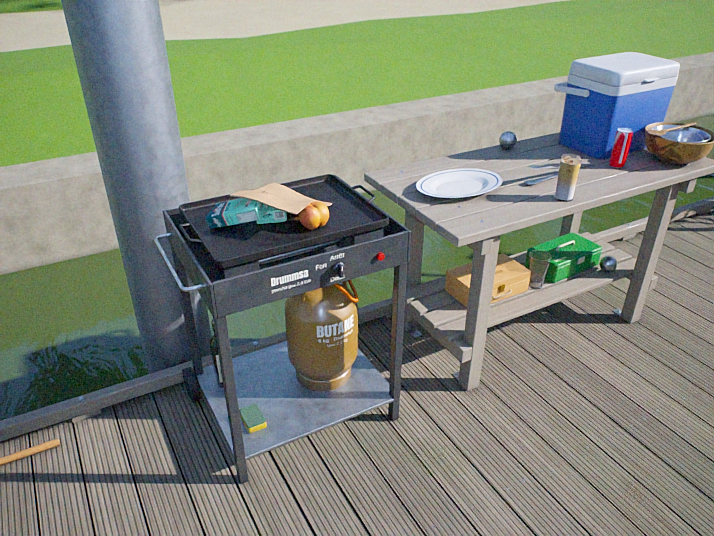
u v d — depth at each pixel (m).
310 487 1.945
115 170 1.964
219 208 1.788
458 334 2.242
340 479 1.972
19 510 1.872
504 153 2.455
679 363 2.466
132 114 1.865
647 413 2.225
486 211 1.994
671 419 2.199
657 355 2.510
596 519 1.843
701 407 2.251
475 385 2.331
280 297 1.670
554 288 2.508
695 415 2.216
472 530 1.811
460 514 1.859
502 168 2.317
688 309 2.796
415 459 2.042
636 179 2.223
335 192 2.006
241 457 1.898
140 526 1.824
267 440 1.968
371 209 1.883
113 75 1.795
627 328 2.669
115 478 1.976
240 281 1.581
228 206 1.772
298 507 1.880
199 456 2.054
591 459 2.042
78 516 1.853
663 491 1.931
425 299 2.439
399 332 1.983
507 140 2.451
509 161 2.379
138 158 1.938
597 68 2.286
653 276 2.625
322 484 1.955
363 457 2.050
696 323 2.700
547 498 1.908
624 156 2.283
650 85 2.314
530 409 2.243
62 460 2.040
